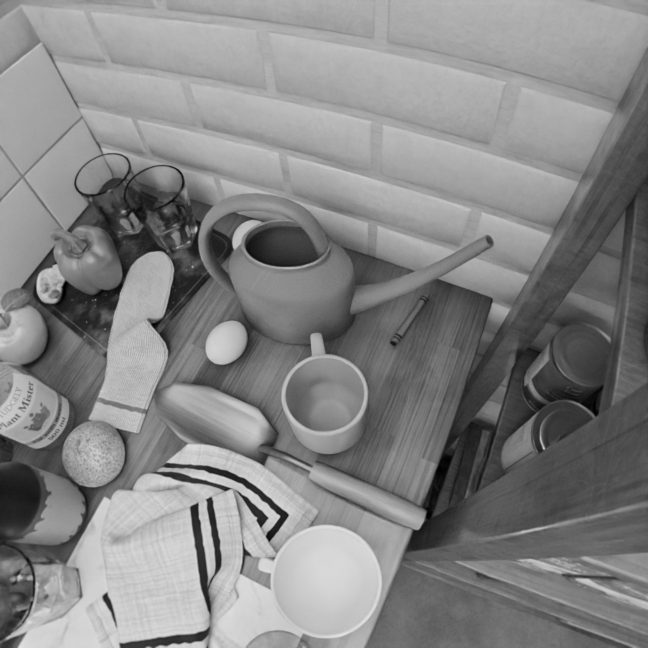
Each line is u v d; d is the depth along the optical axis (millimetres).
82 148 626
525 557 256
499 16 293
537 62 309
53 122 562
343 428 406
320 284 460
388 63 364
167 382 534
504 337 537
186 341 559
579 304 508
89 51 487
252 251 526
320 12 347
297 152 506
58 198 619
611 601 437
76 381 538
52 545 444
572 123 336
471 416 781
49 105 546
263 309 491
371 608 360
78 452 459
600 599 439
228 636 400
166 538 420
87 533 450
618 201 317
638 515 116
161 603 407
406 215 515
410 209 504
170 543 418
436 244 538
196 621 388
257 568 433
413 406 508
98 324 574
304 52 387
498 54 317
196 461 463
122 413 513
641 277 274
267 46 399
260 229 475
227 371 538
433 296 575
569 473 172
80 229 546
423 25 323
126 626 395
